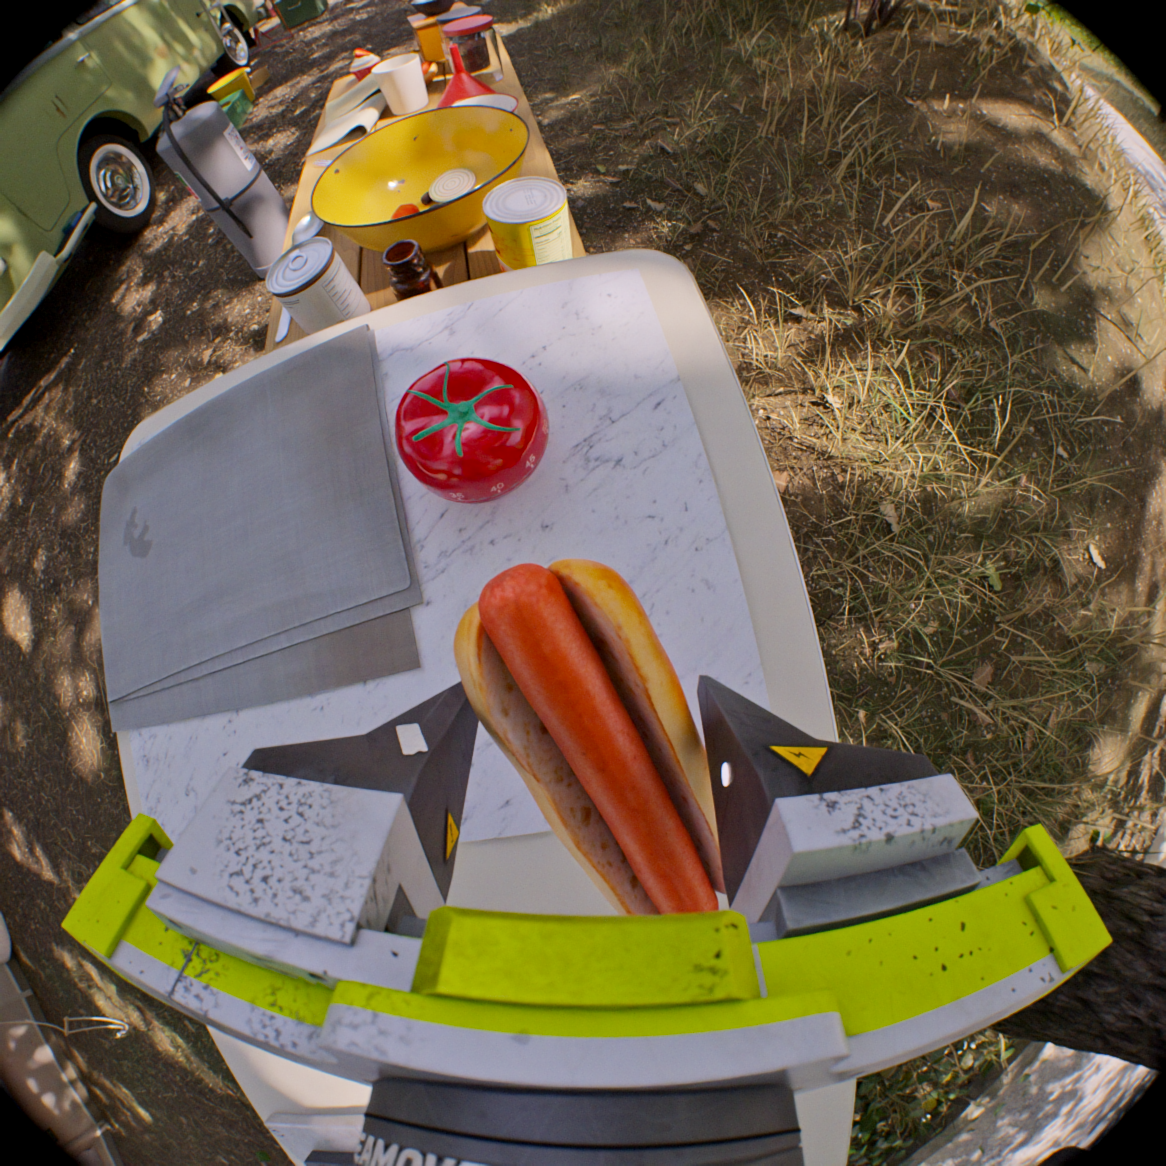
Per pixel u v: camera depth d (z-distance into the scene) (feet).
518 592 0.309
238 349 3.629
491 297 0.852
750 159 2.907
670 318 0.829
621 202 3.511
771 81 2.627
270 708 0.750
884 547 2.647
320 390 0.829
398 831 0.226
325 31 5.904
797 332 2.865
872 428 2.661
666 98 3.297
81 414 3.829
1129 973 0.950
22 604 3.481
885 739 2.585
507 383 0.648
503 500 0.778
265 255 3.447
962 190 1.999
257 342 3.632
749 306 3.023
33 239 2.244
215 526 0.801
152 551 0.808
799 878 0.210
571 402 0.799
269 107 4.902
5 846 2.992
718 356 0.809
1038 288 1.879
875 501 2.670
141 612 0.787
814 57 2.068
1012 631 2.303
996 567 2.338
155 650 0.771
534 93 4.096
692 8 2.939
